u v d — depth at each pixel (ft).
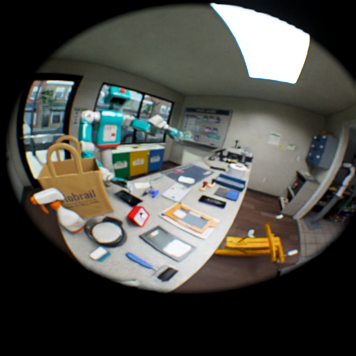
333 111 2.197
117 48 1.548
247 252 1.402
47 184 0.322
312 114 3.823
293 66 1.335
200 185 2.220
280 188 5.460
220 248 1.878
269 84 3.382
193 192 1.901
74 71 1.639
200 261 0.440
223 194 1.931
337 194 1.613
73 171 0.787
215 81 4.751
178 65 3.419
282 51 0.927
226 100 6.892
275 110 5.267
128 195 1.375
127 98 1.688
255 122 6.131
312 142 4.029
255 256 1.302
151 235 0.730
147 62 3.078
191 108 8.357
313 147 3.817
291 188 4.626
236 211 1.405
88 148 1.297
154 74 4.496
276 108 5.199
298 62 1.020
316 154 3.349
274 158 5.713
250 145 6.505
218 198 1.784
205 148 8.181
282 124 5.189
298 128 4.616
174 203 1.481
